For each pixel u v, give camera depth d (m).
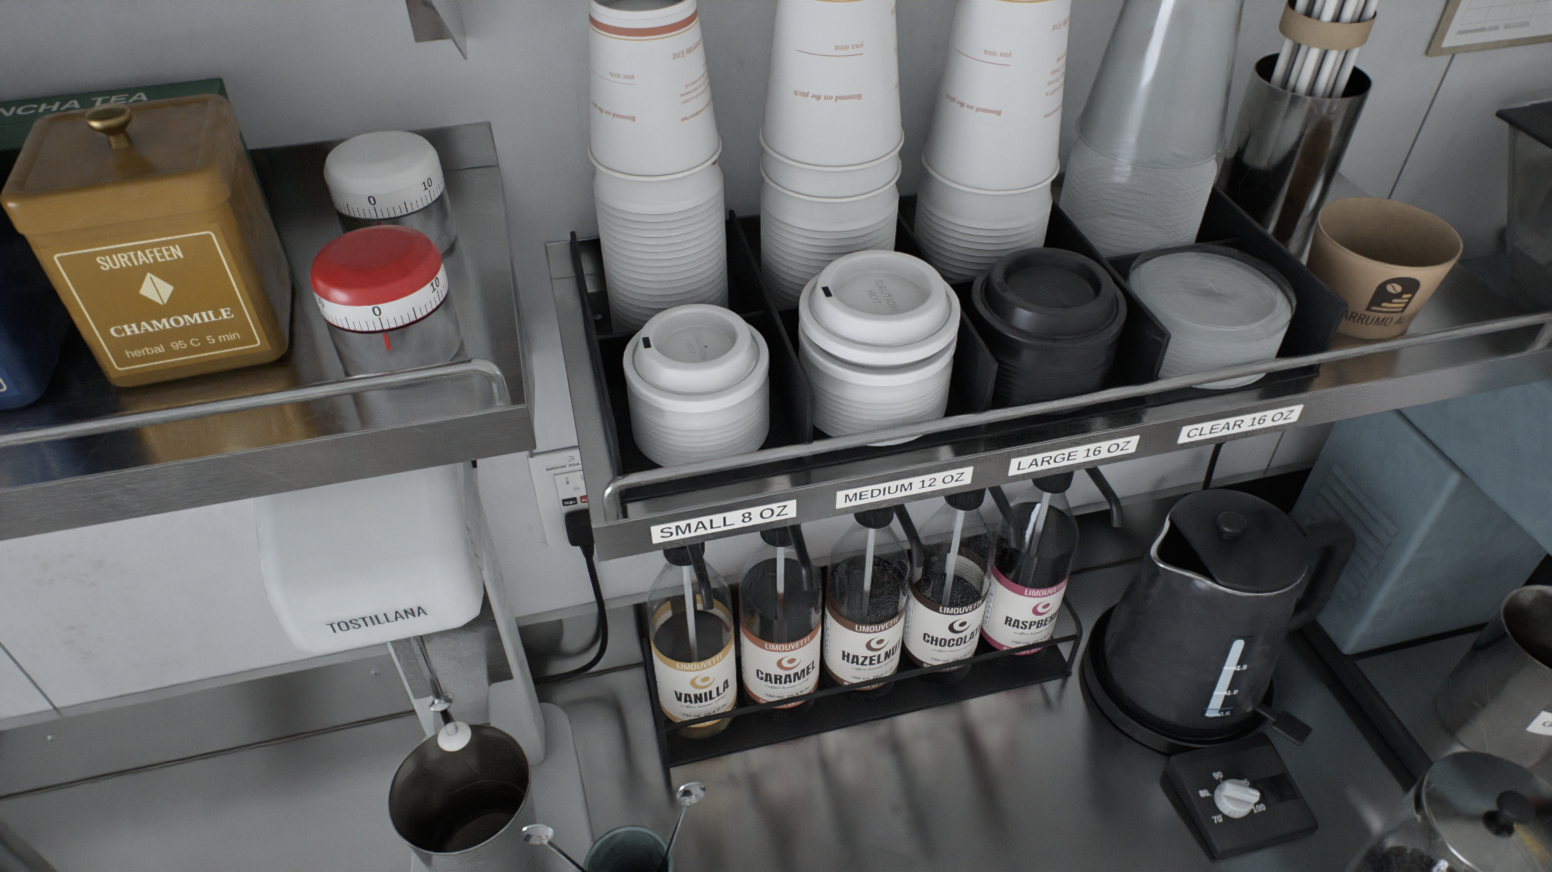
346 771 0.986
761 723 1.017
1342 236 0.728
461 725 0.770
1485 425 0.829
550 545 0.934
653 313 0.655
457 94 0.651
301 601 0.568
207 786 0.976
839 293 0.606
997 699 1.039
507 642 0.835
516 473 0.874
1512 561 0.990
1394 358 0.681
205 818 0.953
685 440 0.587
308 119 0.639
